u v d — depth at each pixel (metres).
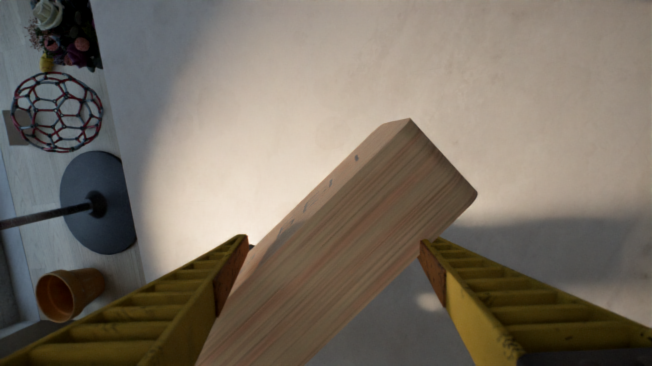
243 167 0.622
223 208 0.643
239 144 0.618
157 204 0.680
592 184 0.484
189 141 0.644
